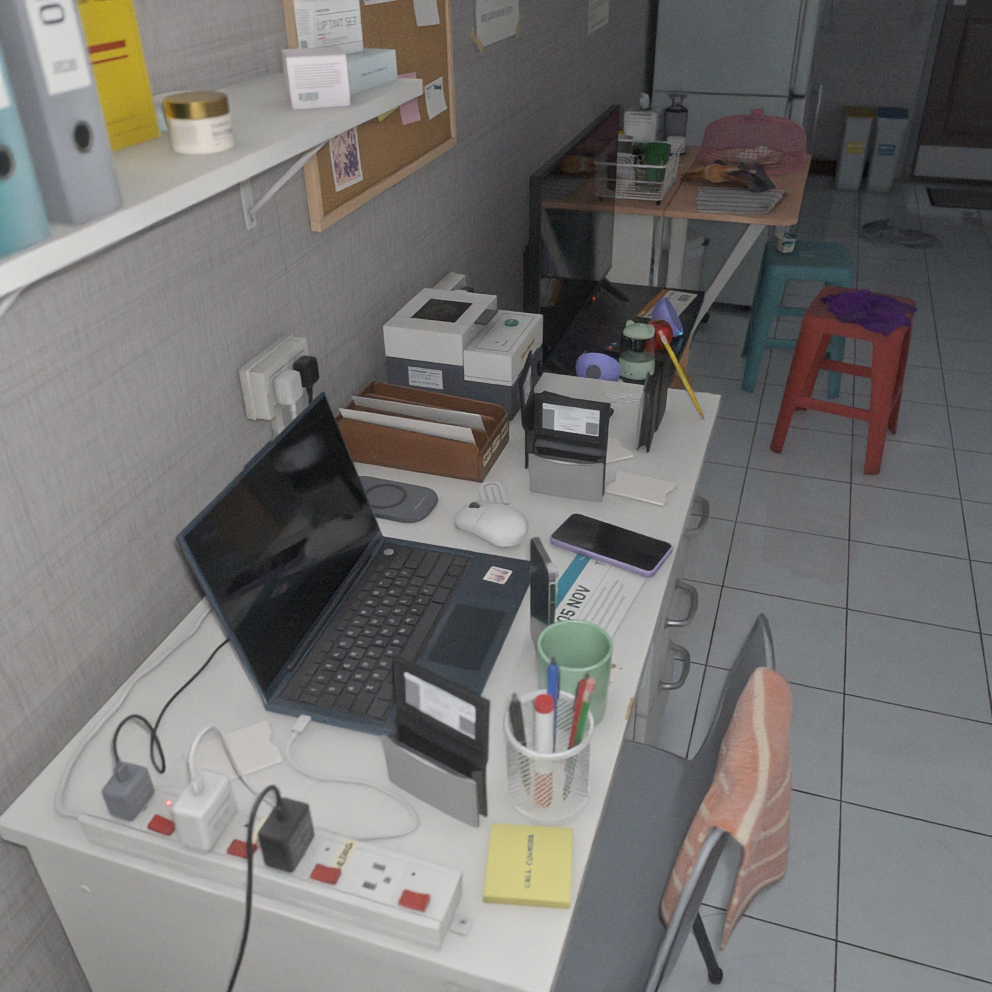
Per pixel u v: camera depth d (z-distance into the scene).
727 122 2.981
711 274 3.820
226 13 1.093
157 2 0.981
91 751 0.969
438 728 0.875
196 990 0.979
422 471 1.417
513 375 1.505
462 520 1.275
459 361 1.513
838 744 1.930
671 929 0.833
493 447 1.418
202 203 1.106
